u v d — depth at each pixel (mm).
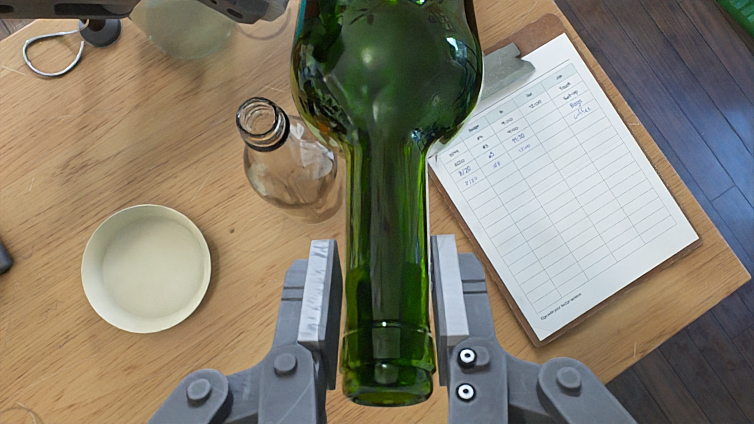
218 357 585
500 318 598
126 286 586
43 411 575
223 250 596
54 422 575
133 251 590
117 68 610
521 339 597
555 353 596
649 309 604
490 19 628
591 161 611
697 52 1420
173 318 577
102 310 569
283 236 599
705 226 614
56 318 584
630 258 602
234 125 608
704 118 1405
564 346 597
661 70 1412
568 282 597
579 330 599
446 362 133
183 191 600
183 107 608
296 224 600
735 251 1376
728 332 1358
